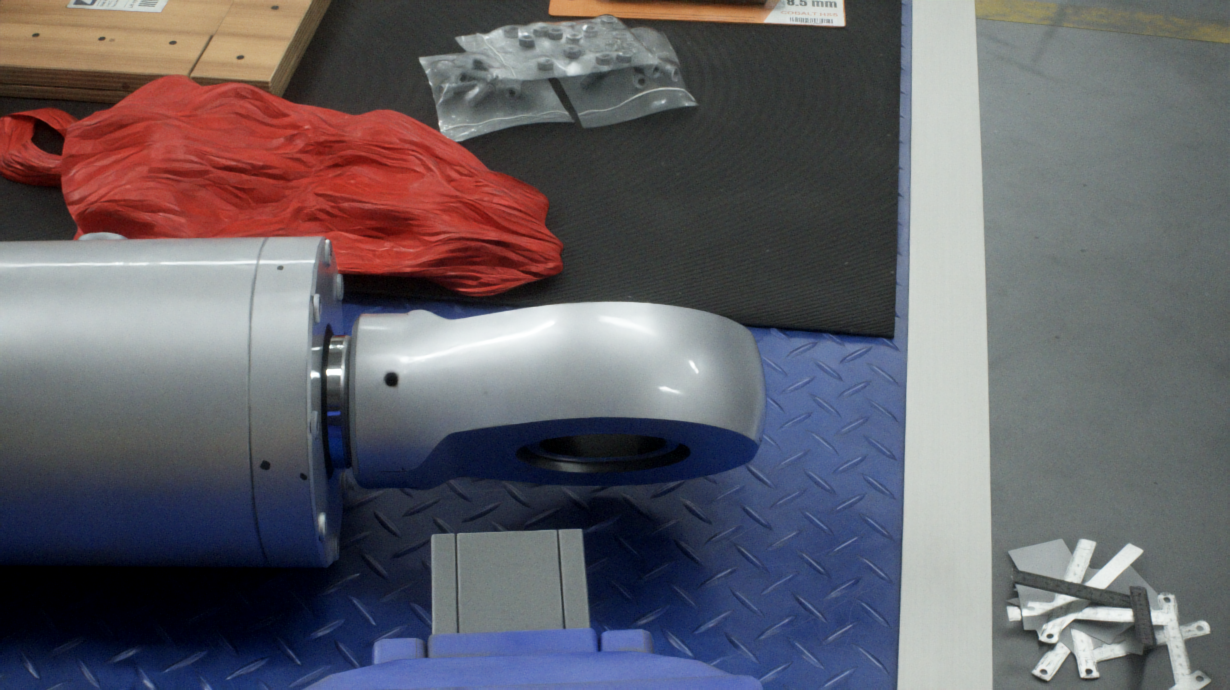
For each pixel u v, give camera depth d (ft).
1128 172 9.694
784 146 4.328
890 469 3.571
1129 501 7.908
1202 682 7.160
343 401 3.185
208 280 3.101
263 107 3.985
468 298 3.910
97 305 3.065
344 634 3.250
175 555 3.161
